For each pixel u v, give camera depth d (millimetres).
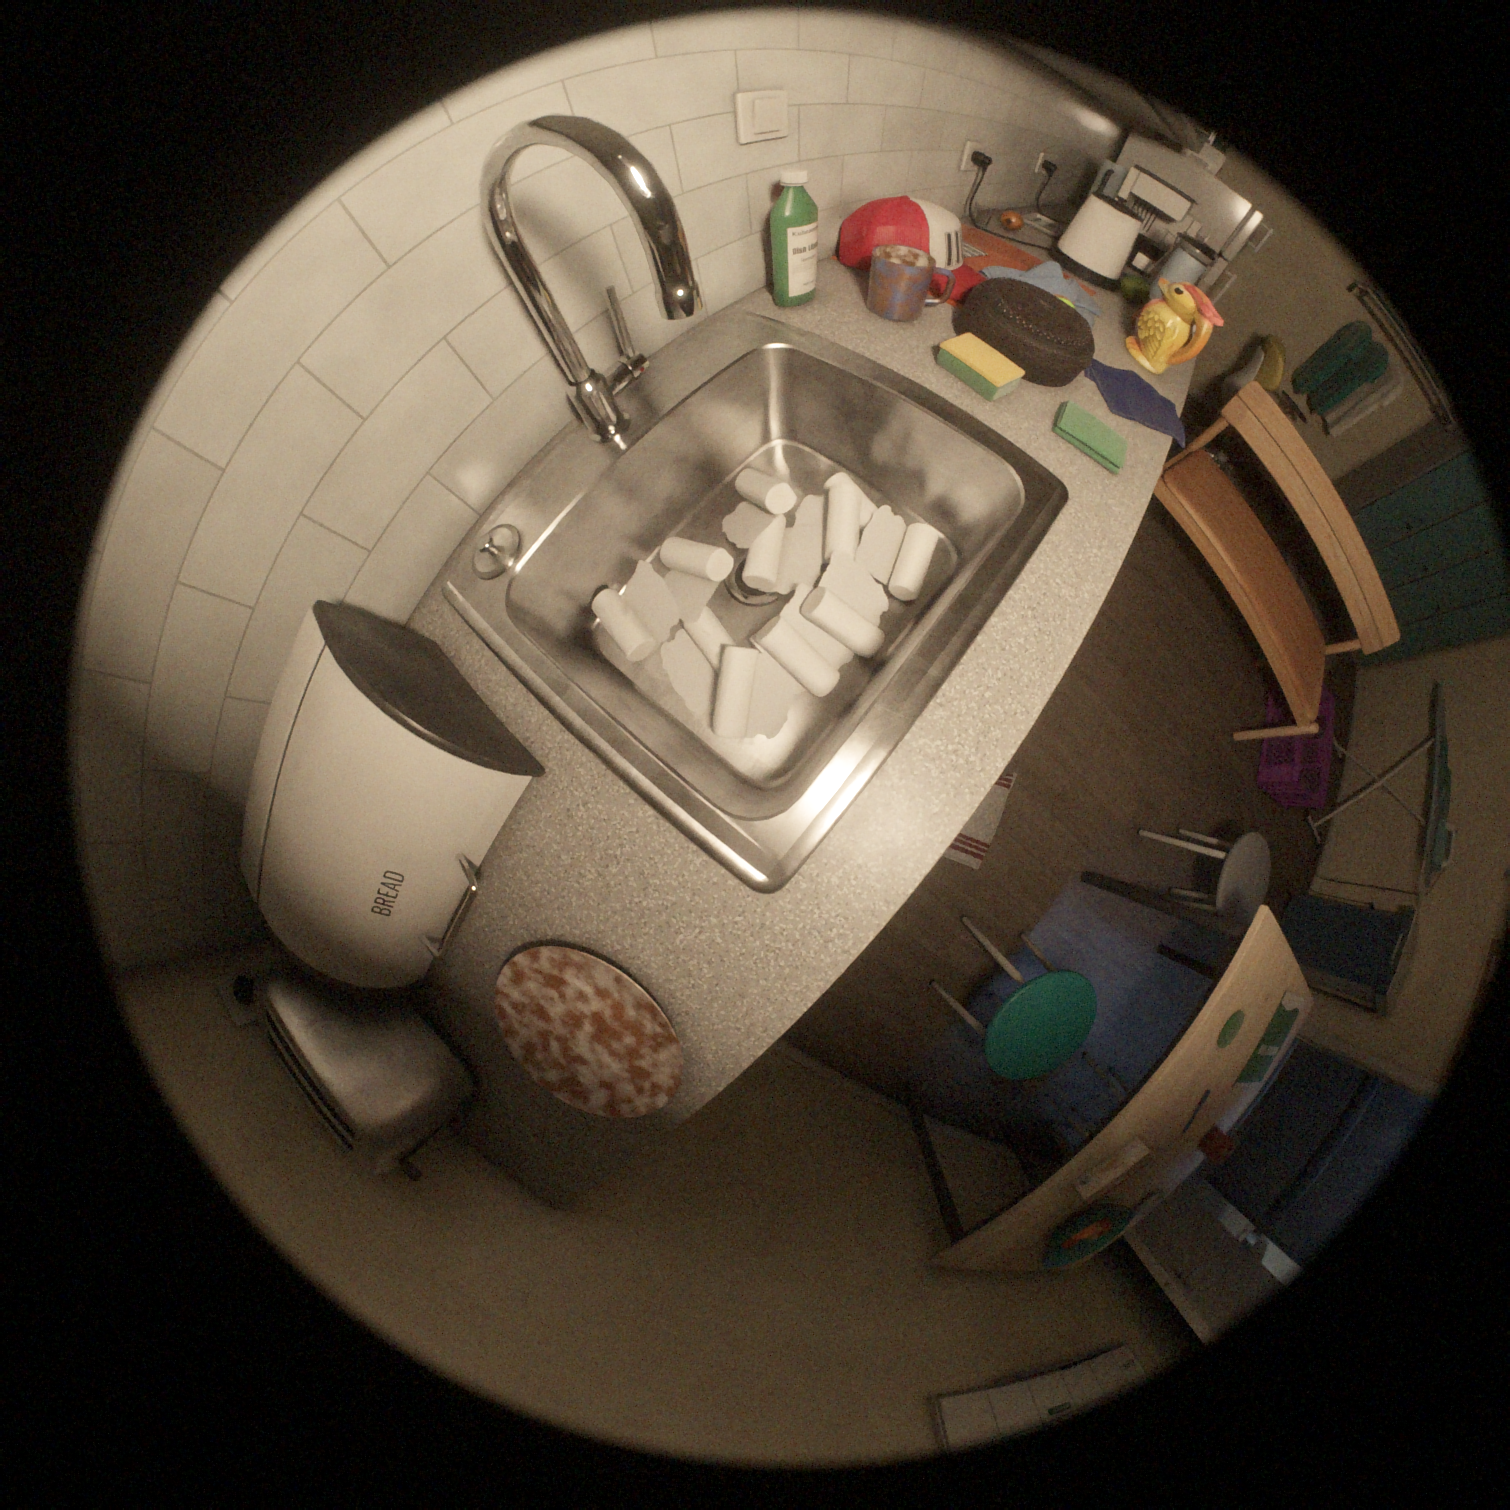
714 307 381
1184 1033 524
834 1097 1034
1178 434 384
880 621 532
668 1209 418
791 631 452
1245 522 851
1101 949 1206
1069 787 1249
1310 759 1246
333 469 172
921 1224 598
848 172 243
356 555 250
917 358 384
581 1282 198
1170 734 1260
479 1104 320
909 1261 458
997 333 334
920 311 375
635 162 59
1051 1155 1126
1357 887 846
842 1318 270
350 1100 152
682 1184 490
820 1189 631
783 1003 335
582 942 339
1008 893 1227
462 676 354
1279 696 1268
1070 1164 473
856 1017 1200
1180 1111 460
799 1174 656
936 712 353
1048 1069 753
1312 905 973
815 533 518
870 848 345
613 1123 322
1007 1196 800
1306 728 852
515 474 371
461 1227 175
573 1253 243
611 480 388
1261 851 783
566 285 223
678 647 530
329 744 196
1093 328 399
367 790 217
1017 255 416
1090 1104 1148
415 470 255
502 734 332
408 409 202
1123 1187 443
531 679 352
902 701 351
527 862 344
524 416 321
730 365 382
